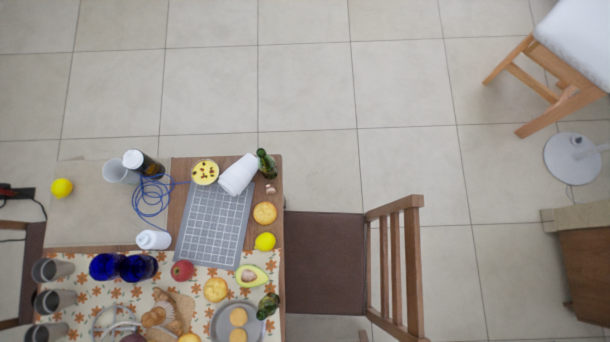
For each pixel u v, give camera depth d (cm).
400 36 209.5
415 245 92.9
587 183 184.7
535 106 197.2
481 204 184.1
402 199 101.5
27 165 192.9
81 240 108.0
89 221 109.5
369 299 135.2
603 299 147.5
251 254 106.3
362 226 138.3
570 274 165.7
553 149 188.6
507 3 214.1
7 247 182.0
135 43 210.9
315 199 186.0
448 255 177.9
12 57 209.7
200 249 106.6
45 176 191.2
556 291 173.0
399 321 101.8
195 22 213.9
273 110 198.9
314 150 192.7
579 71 138.4
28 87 204.6
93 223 109.3
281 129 196.0
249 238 107.6
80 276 105.4
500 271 175.7
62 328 98.5
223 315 102.1
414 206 94.5
